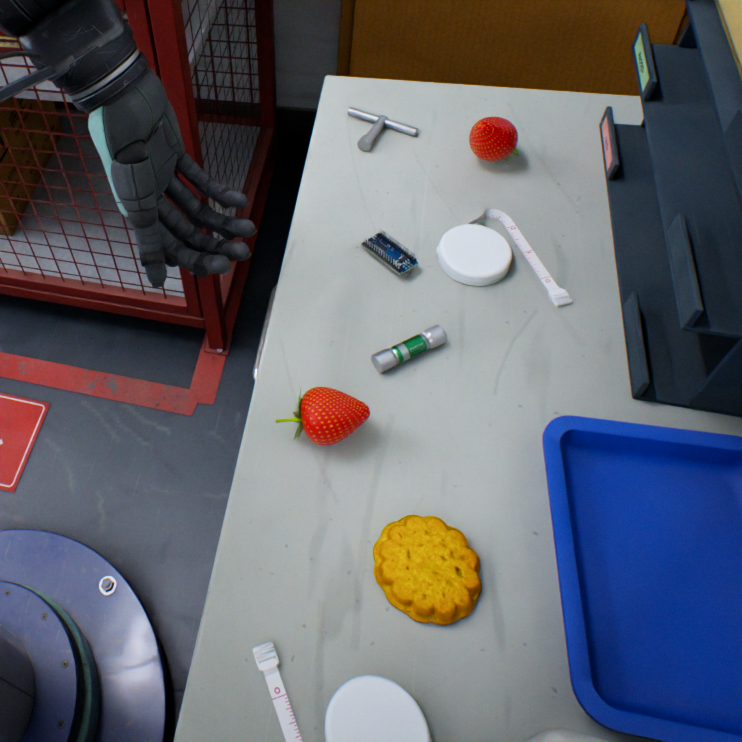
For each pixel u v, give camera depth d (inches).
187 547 45.54
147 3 33.04
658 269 20.75
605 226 22.14
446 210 23.37
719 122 15.62
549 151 24.39
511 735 14.54
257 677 15.77
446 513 17.42
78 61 18.72
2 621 39.07
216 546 45.35
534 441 18.24
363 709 14.73
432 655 15.60
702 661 14.77
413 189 24.12
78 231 58.82
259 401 19.96
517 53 47.73
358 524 17.53
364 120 26.57
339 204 24.14
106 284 53.45
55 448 51.07
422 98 26.91
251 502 18.21
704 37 17.35
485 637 15.68
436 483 17.91
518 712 14.77
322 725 15.06
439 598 15.83
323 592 16.67
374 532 17.36
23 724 35.33
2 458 51.06
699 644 14.96
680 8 43.15
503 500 17.44
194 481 48.20
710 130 19.64
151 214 20.69
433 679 15.32
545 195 23.22
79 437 51.37
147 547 45.87
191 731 15.30
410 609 16.05
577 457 17.67
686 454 17.09
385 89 27.51
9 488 49.56
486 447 18.31
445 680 15.28
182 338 55.51
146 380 53.59
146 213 20.63
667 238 17.66
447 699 15.06
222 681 15.81
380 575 16.42
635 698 14.53
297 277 22.46
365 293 21.75
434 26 48.47
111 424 51.68
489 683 15.14
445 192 23.86
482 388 19.33
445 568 16.16
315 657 15.87
